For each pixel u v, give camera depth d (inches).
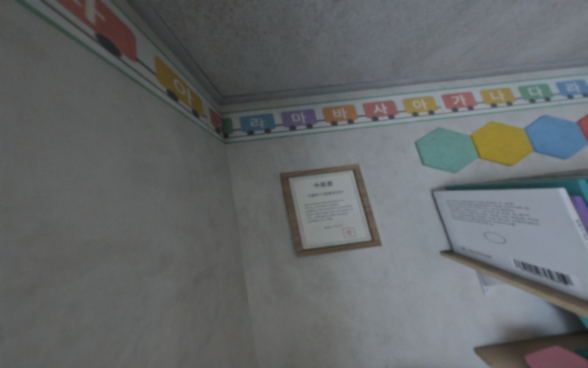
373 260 15.67
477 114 18.39
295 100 18.52
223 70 13.89
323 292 15.16
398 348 14.44
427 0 10.40
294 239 15.13
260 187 16.78
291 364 14.16
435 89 18.89
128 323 5.51
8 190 3.77
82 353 4.35
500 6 11.37
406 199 16.70
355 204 16.07
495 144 17.44
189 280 8.55
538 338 14.53
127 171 6.57
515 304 15.12
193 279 8.85
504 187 11.19
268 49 12.44
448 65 16.81
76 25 5.87
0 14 4.21
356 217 15.86
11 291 3.54
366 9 10.48
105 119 6.17
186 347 7.52
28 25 4.67
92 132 5.66
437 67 16.91
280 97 18.22
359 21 11.19
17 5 4.54
